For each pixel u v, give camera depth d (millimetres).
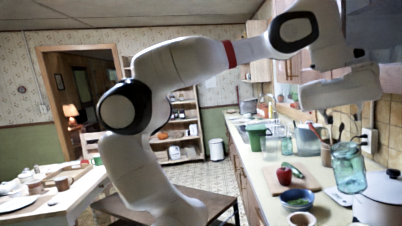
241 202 2952
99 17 3258
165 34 4073
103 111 492
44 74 3819
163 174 617
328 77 963
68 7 2765
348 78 581
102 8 2891
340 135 1436
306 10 547
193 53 538
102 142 561
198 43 548
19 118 3883
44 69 3805
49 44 3765
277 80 1677
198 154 4373
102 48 3922
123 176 557
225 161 4394
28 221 1549
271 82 3195
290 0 1262
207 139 4586
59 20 3277
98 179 2004
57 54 6095
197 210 668
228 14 3590
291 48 553
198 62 544
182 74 550
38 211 1542
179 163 4463
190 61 540
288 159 1673
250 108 3563
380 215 739
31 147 4002
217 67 589
